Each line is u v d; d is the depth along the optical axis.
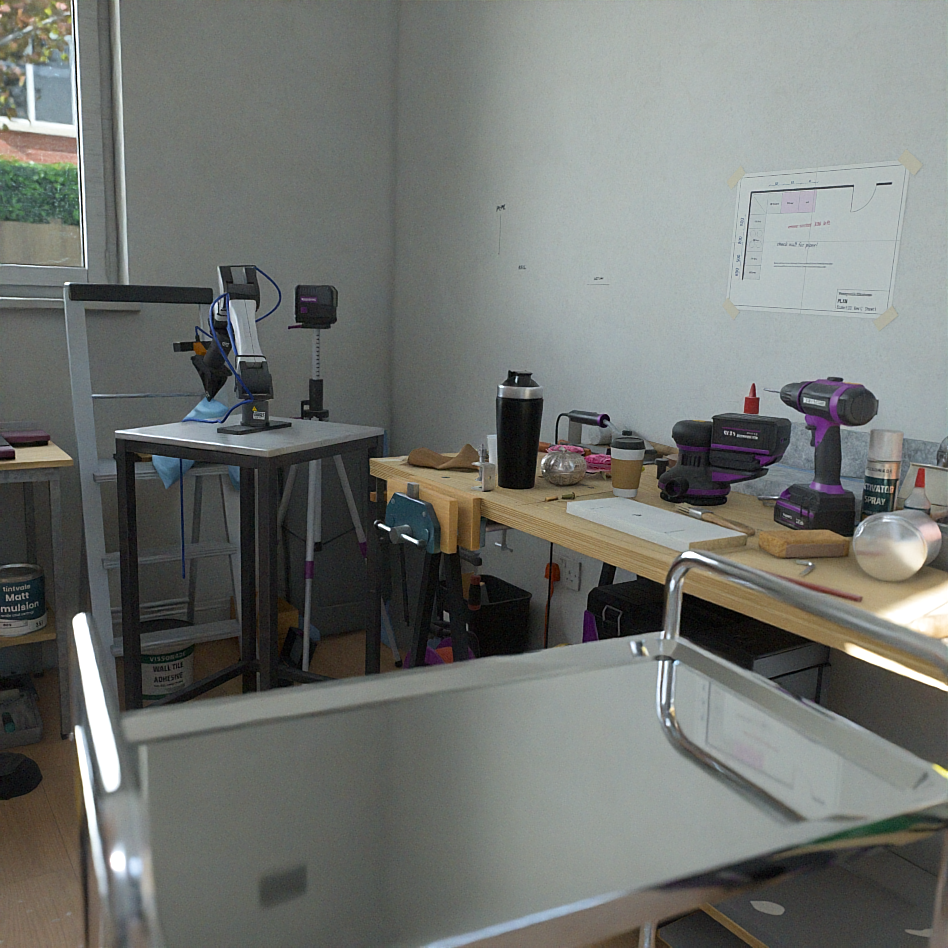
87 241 3.011
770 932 1.372
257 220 3.183
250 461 1.975
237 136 3.100
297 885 0.649
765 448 1.637
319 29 3.188
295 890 0.643
